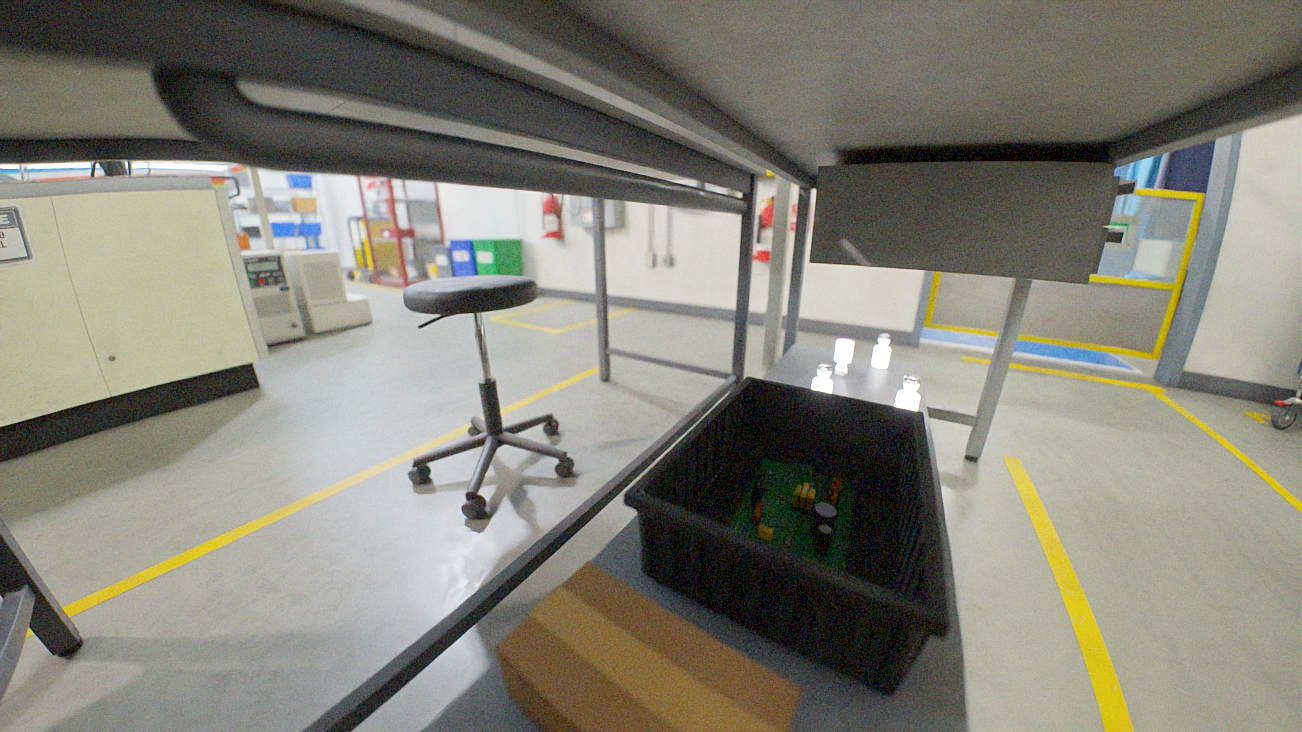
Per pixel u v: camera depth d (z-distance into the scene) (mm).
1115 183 572
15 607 381
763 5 283
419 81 347
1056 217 619
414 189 4810
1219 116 308
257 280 2114
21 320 909
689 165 829
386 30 307
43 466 922
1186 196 1568
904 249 764
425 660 450
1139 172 2544
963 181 681
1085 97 393
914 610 261
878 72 396
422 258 5163
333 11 268
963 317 2289
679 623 306
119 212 1111
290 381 1701
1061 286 1983
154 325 1254
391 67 324
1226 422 1291
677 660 277
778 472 608
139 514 813
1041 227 635
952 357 2141
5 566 400
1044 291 2033
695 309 3091
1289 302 1300
